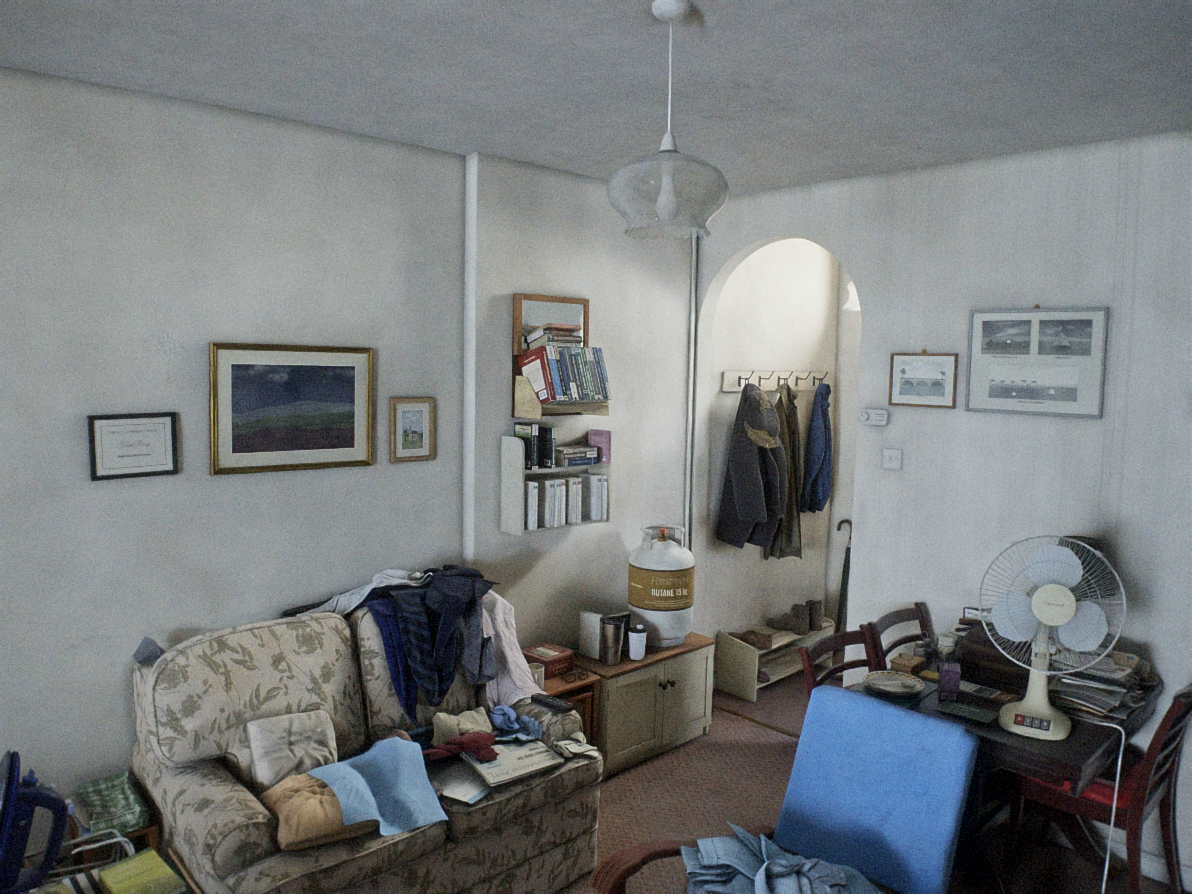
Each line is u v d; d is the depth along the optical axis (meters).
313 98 2.730
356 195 3.180
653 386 4.270
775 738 4.155
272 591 3.078
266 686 2.644
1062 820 2.999
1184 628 2.865
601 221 3.939
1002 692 2.814
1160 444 2.901
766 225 4.094
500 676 3.177
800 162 3.498
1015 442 3.278
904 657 3.053
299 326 3.071
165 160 2.706
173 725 2.467
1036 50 2.155
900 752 2.305
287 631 2.760
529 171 3.630
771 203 4.066
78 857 2.609
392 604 3.039
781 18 2.029
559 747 2.853
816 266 5.191
